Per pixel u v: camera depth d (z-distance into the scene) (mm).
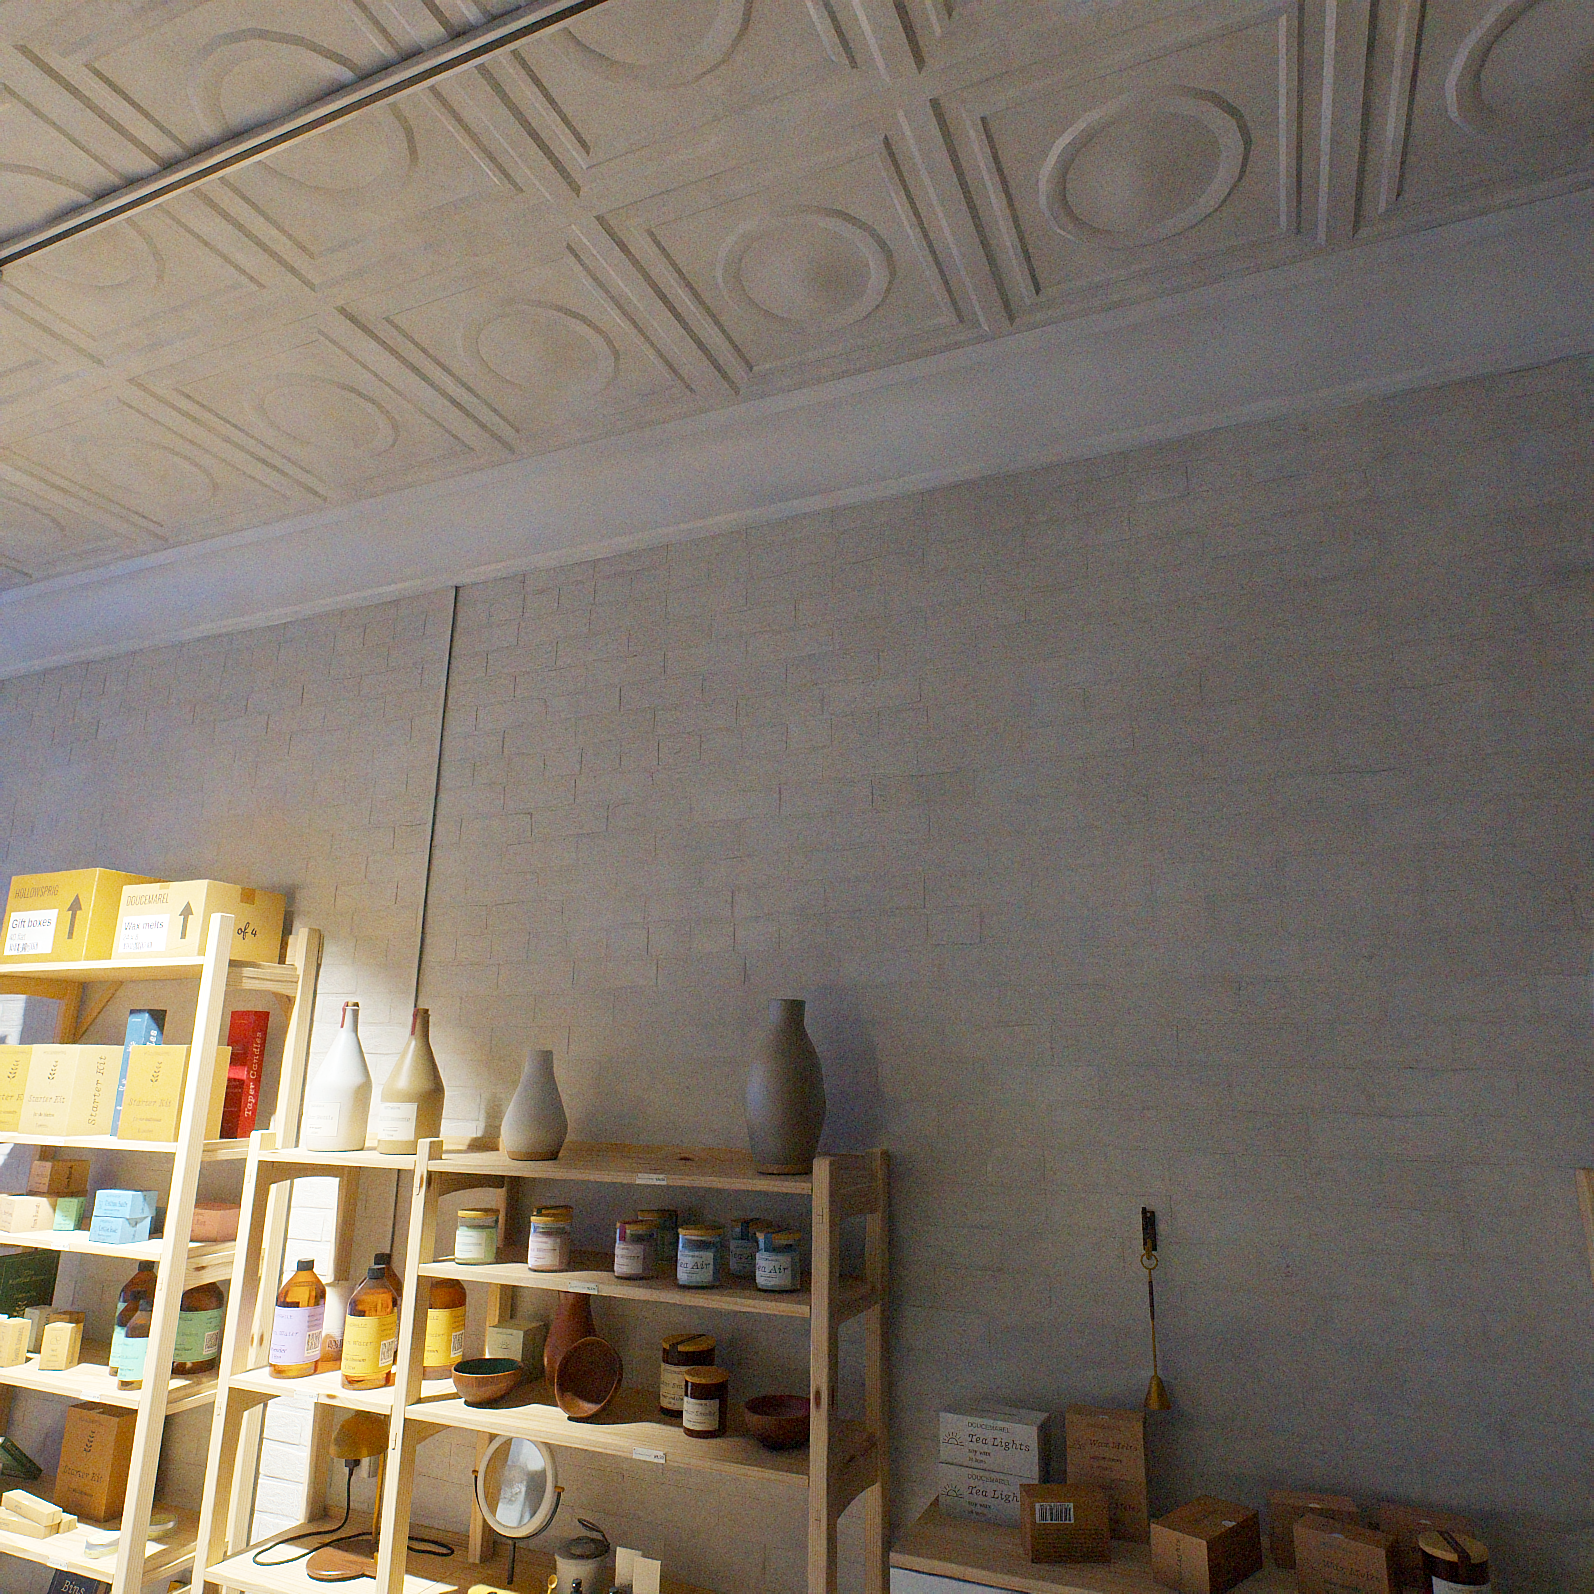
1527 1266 1652
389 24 1543
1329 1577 1486
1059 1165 1954
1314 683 1967
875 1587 1864
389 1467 2006
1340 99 1629
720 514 2548
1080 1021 1998
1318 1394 1722
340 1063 2365
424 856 2705
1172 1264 1845
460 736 2764
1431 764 1861
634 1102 2325
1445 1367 1664
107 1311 2797
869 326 2149
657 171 1777
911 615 2326
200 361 2286
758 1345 2097
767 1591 1986
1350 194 1802
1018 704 2184
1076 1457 1718
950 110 1666
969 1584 1569
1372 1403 1691
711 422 2437
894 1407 1971
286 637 3116
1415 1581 1531
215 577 3161
